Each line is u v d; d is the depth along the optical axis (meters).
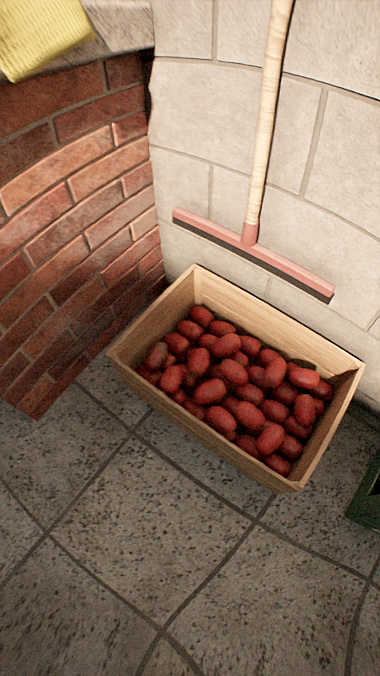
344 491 0.695
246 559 0.613
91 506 0.671
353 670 0.477
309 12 0.249
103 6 0.287
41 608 0.514
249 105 0.390
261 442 0.633
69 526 0.635
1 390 0.595
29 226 0.460
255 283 0.733
